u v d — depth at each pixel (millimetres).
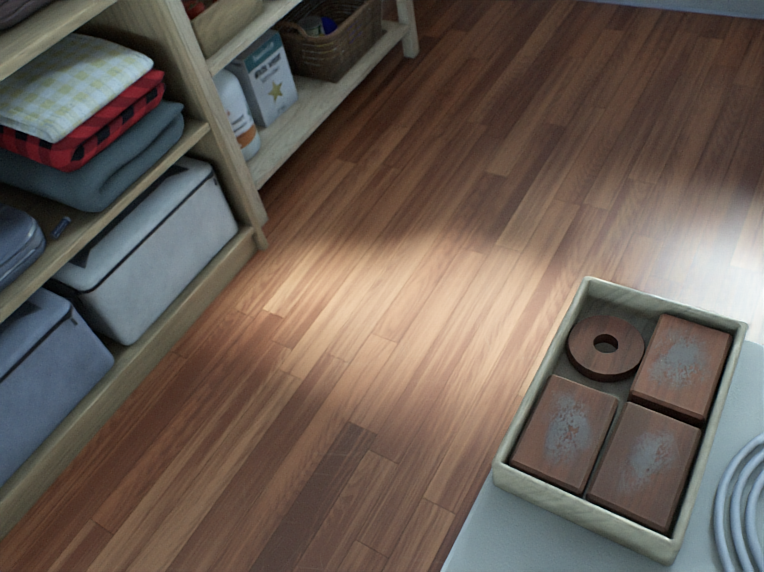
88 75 1187
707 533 364
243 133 1691
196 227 1479
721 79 1832
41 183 1228
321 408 1351
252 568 1160
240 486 1267
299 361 1439
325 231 1697
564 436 389
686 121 1741
